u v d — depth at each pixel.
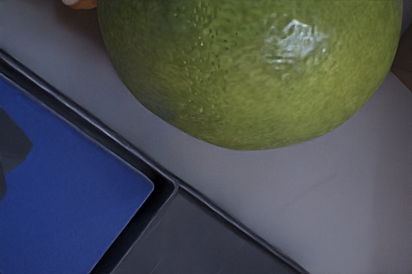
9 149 0.057
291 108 0.194
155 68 0.191
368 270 0.316
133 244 0.249
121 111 0.252
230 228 0.278
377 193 0.306
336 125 0.215
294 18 0.183
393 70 0.288
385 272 0.320
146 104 0.207
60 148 0.231
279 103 0.192
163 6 0.184
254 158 0.278
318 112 0.200
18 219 0.232
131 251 0.250
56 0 0.233
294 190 0.289
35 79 0.220
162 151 0.262
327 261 0.306
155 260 0.269
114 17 0.194
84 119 0.230
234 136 0.202
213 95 0.190
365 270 0.315
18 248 0.235
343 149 0.293
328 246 0.304
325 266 0.306
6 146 0.057
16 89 0.222
